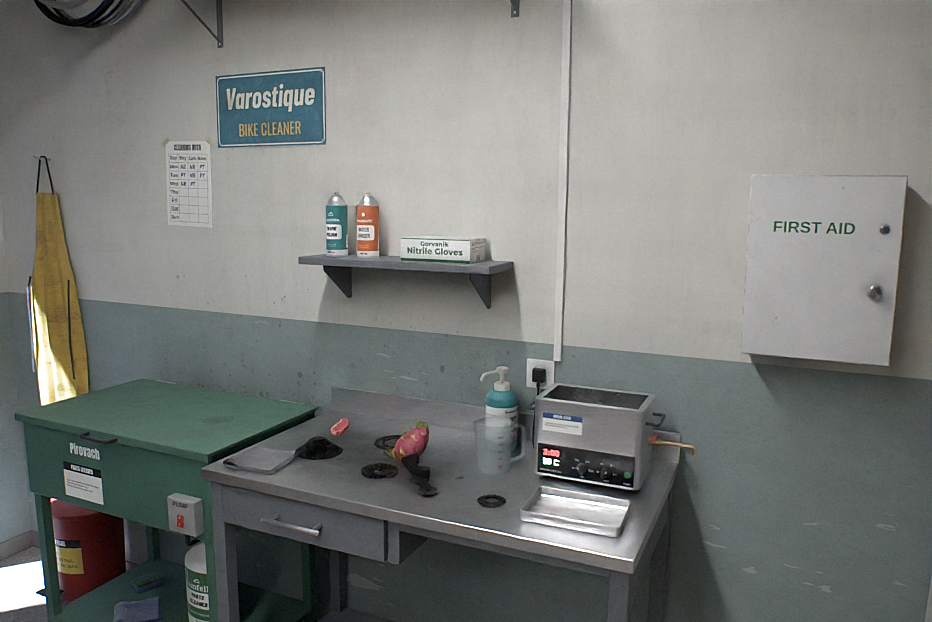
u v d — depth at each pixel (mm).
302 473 1841
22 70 2822
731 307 1839
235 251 2490
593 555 1443
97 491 2148
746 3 1724
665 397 1942
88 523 2657
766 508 1871
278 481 1786
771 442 1844
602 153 1921
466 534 1559
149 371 2750
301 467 1881
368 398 2326
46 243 2838
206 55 2425
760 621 1918
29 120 2843
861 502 1773
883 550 1766
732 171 1793
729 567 1933
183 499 1957
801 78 1698
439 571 2324
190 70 2463
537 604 2193
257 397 2465
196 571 2273
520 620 2225
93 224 2768
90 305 2838
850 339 1606
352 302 2318
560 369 2056
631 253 1926
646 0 1819
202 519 1968
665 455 1949
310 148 2302
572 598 2141
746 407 1858
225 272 2522
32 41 2775
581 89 1920
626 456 1711
